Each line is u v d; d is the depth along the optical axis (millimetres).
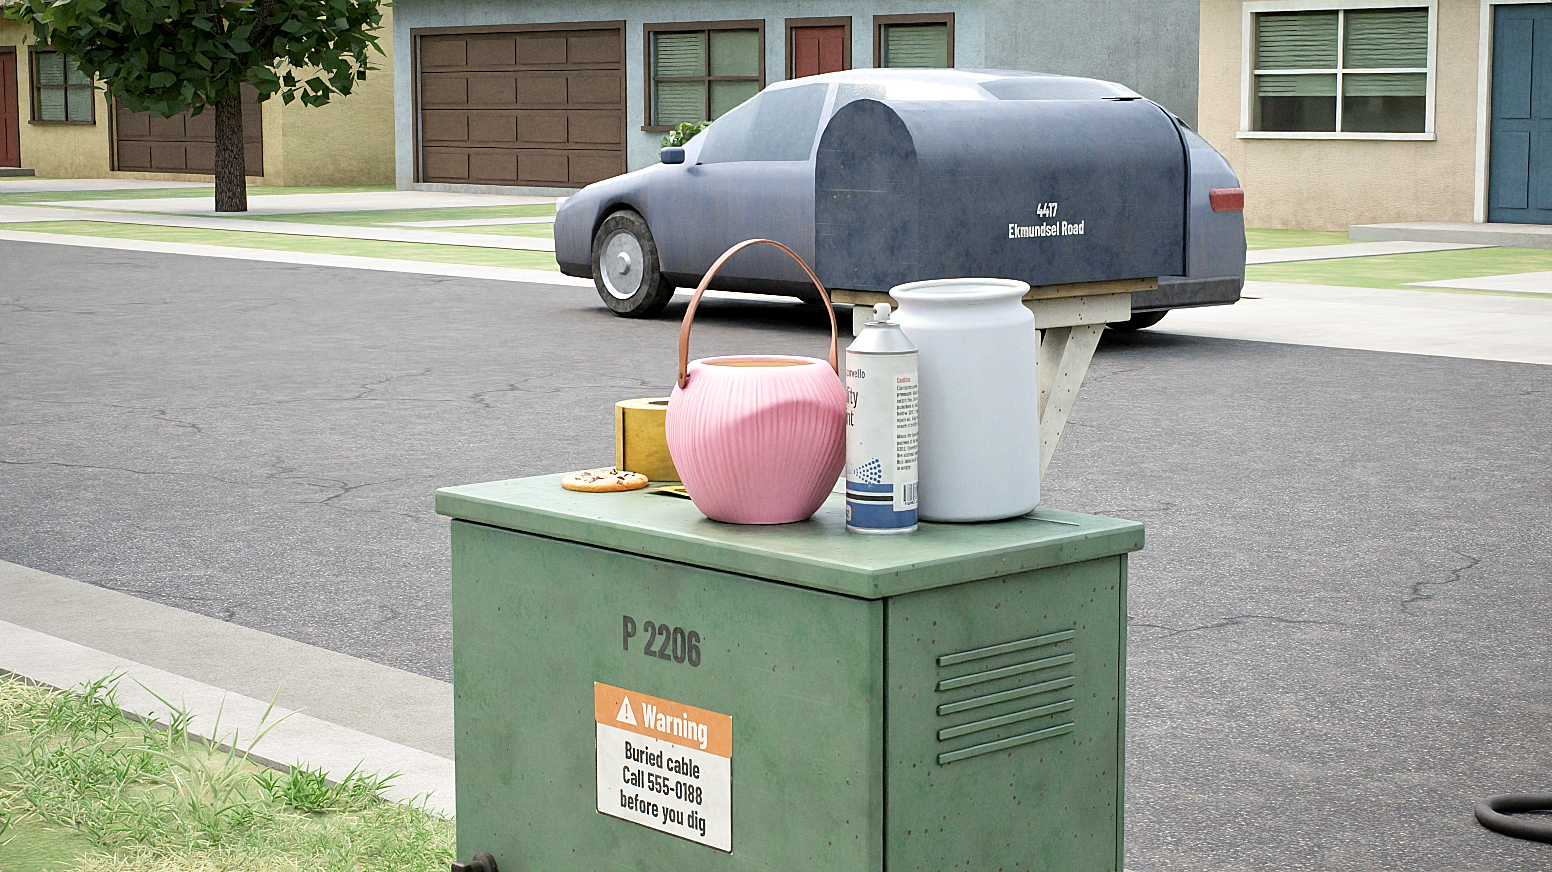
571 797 2583
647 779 2492
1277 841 4637
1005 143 3091
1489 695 5765
